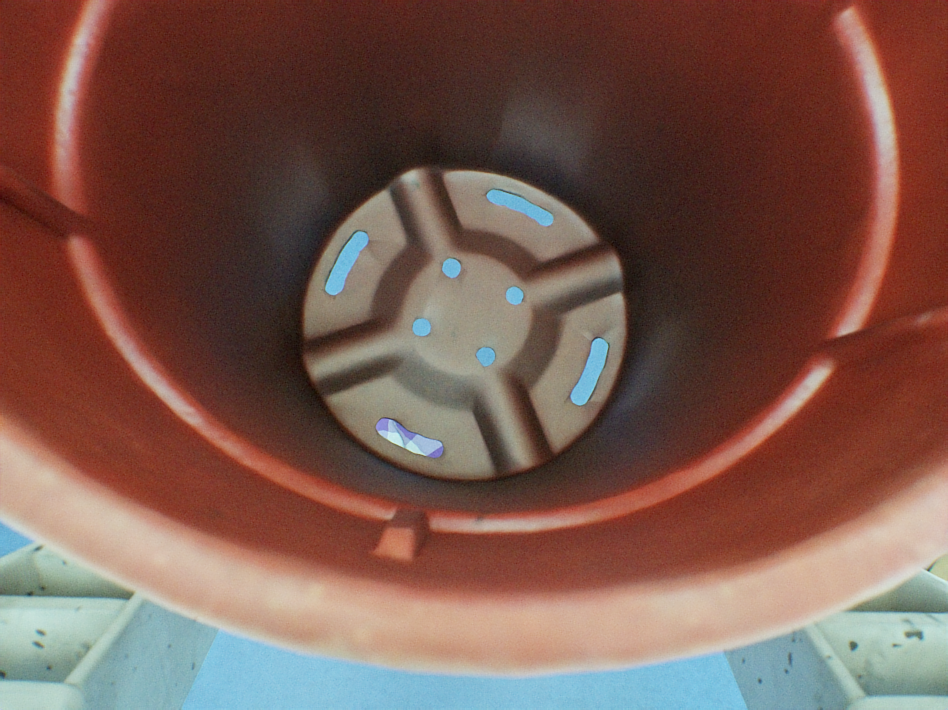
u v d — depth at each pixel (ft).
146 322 0.338
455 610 0.168
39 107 0.322
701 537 0.218
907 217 0.338
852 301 0.340
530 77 0.621
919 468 0.196
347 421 0.689
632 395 0.634
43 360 0.231
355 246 1.981
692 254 0.584
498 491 0.485
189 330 0.399
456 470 0.684
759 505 0.233
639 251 0.690
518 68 0.614
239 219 0.546
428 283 0.717
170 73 0.418
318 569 0.174
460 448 0.691
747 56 0.458
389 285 0.725
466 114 0.681
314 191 0.663
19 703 0.212
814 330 0.354
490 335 0.707
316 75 0.555
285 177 0.604
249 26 0.467
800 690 0.257
